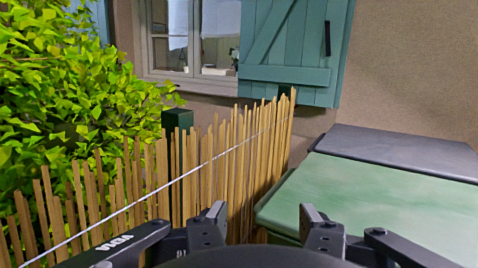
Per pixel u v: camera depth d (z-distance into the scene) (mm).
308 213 140
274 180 1075
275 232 566
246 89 1671
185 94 2057
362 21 1363
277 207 605
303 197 653
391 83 1361
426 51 1261
